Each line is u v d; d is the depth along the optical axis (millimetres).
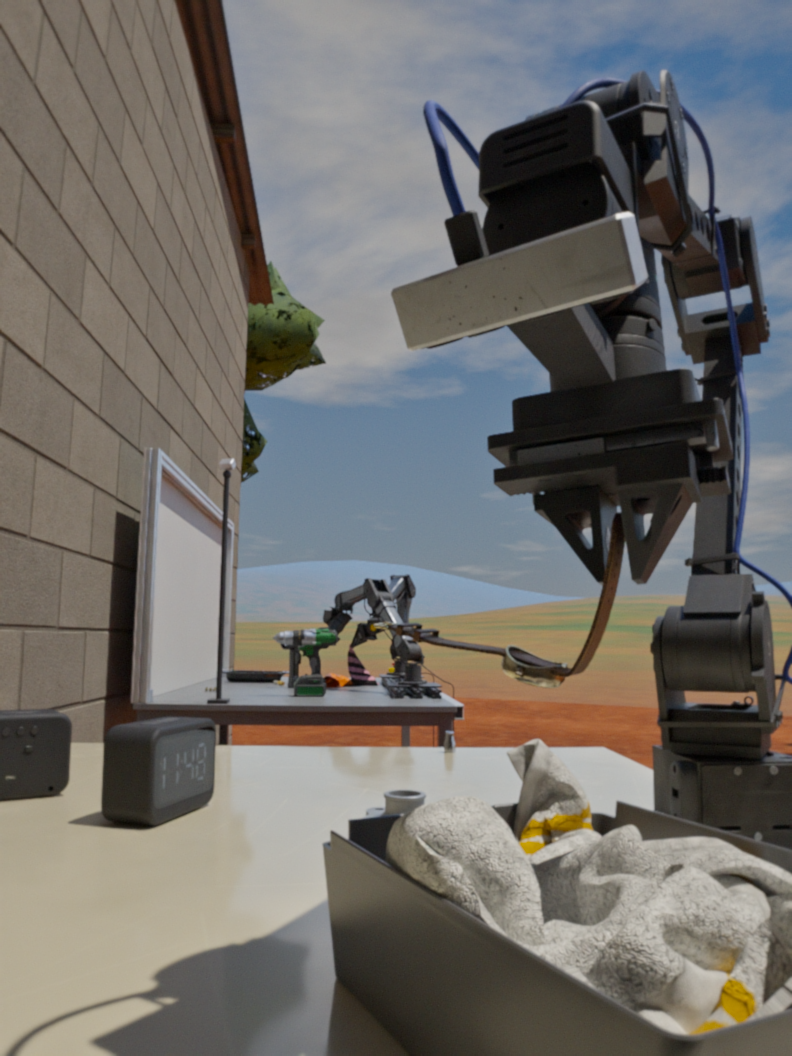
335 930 370
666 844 368
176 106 2917
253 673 3263
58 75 1772
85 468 2051
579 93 383
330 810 747
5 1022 317
